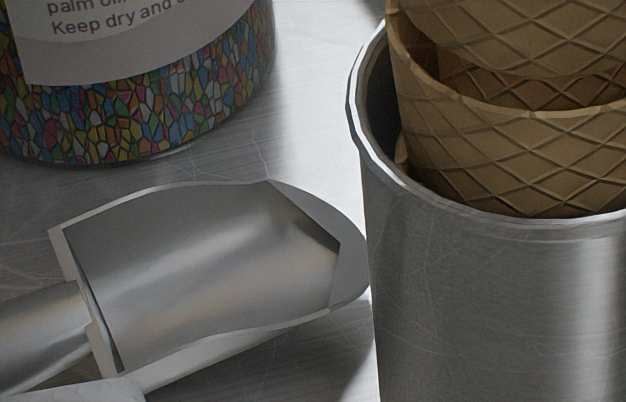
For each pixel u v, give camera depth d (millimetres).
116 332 390
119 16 395
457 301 298
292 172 425
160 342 387
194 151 433
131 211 384
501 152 278
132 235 389
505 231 279
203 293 392
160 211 388
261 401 378
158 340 388
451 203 282
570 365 303
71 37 397
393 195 293
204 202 390
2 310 369
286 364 384
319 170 425
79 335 365
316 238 394
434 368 317
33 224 420
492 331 300
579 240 279
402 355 324
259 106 442
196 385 382
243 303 389
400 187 287
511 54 264
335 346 387
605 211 289
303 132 434
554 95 277
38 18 394
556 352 301
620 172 282
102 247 388
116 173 429
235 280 392
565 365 303
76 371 387
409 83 283
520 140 274
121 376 357
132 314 391
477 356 306
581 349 300
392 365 331
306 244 394
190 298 392
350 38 457
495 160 280
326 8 466
